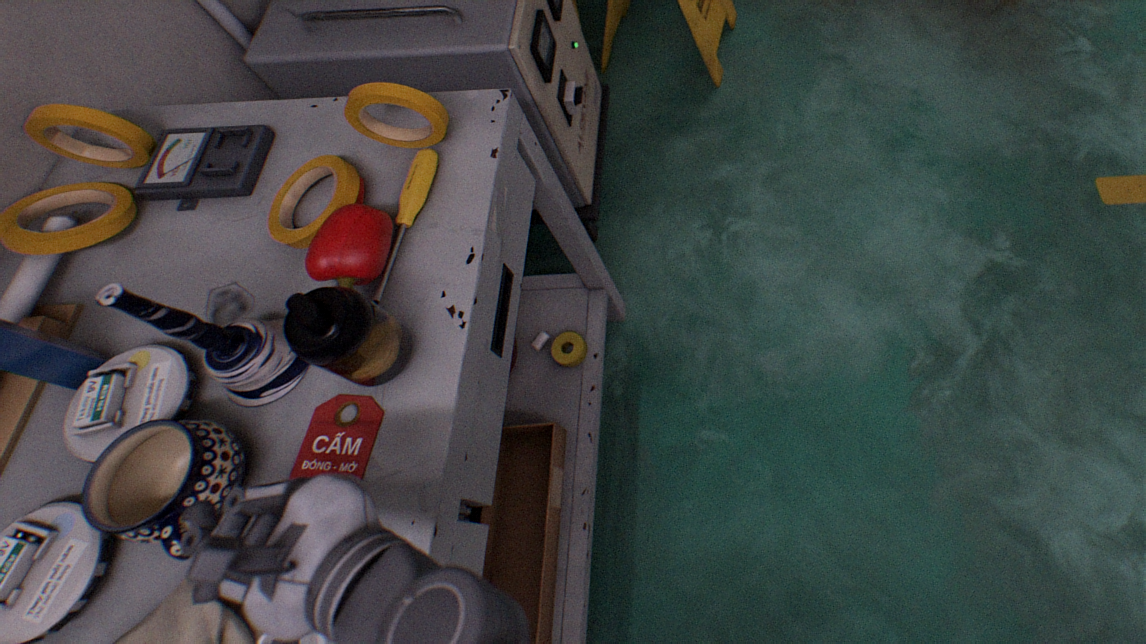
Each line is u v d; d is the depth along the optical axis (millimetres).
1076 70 1966
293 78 1101
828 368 1512
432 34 1087
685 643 1240
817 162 1798
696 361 1519
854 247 1668
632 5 2099
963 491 1378
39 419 658
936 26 2055
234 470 599
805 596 1281
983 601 1277
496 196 809
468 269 745
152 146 795
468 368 704
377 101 748
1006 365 1515
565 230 1149
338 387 676
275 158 821
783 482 1387
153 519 542
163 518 553
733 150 1817
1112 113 1885
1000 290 1609
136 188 770
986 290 1609
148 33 956
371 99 744
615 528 1340
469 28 1093
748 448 1422
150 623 540
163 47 980
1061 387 1489
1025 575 1299
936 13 2084
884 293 1605
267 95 1192
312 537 417
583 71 1528
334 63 1077
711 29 1871
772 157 1806
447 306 722
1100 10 2094
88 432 616
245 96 1139
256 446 646
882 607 1271
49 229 722
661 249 1664
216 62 1079
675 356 1525
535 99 1200
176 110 859
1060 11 2091
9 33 773
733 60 1982
